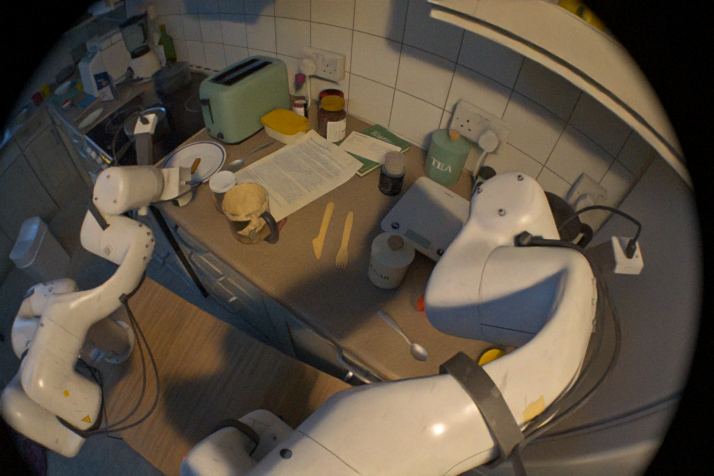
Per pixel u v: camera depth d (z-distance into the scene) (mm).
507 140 715
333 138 877
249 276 686
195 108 1009
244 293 987
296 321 842
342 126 853
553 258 182
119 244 411
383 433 135
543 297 177
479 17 298
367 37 719
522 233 226
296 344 1088
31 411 291
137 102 1073
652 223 386
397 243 594
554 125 591
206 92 755
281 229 743
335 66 819
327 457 130
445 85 710
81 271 1678
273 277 682
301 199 788
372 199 797
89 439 1184
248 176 825
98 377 704
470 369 140
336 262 699
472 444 135
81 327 357
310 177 827
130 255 406
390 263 604
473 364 141
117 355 725
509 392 131
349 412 148
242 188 683
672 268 284
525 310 187
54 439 312
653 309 307
